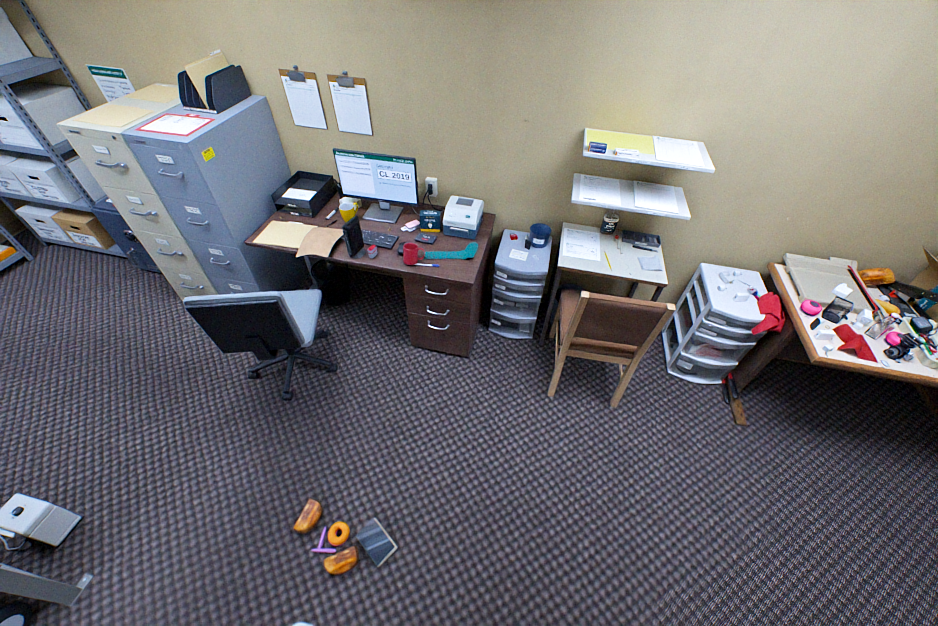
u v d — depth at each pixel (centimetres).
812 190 206.9
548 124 213.7
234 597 174.5
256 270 258.7
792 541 196.7
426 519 198.6
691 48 176.9
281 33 212.1
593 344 219.0
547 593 178.9
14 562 181.0
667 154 189.7
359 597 175.9
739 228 230.2
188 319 285.0
